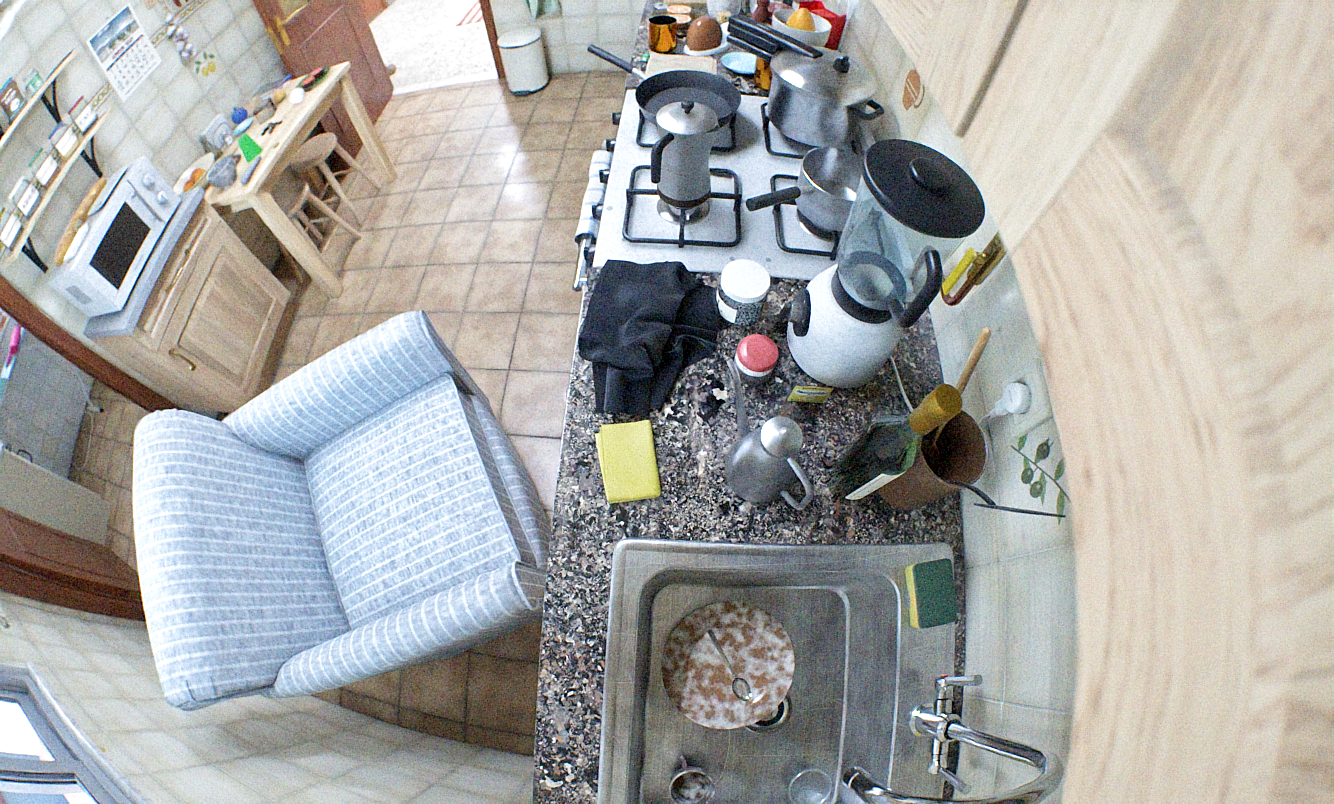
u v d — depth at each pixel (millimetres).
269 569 898
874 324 624
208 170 1210
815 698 727
